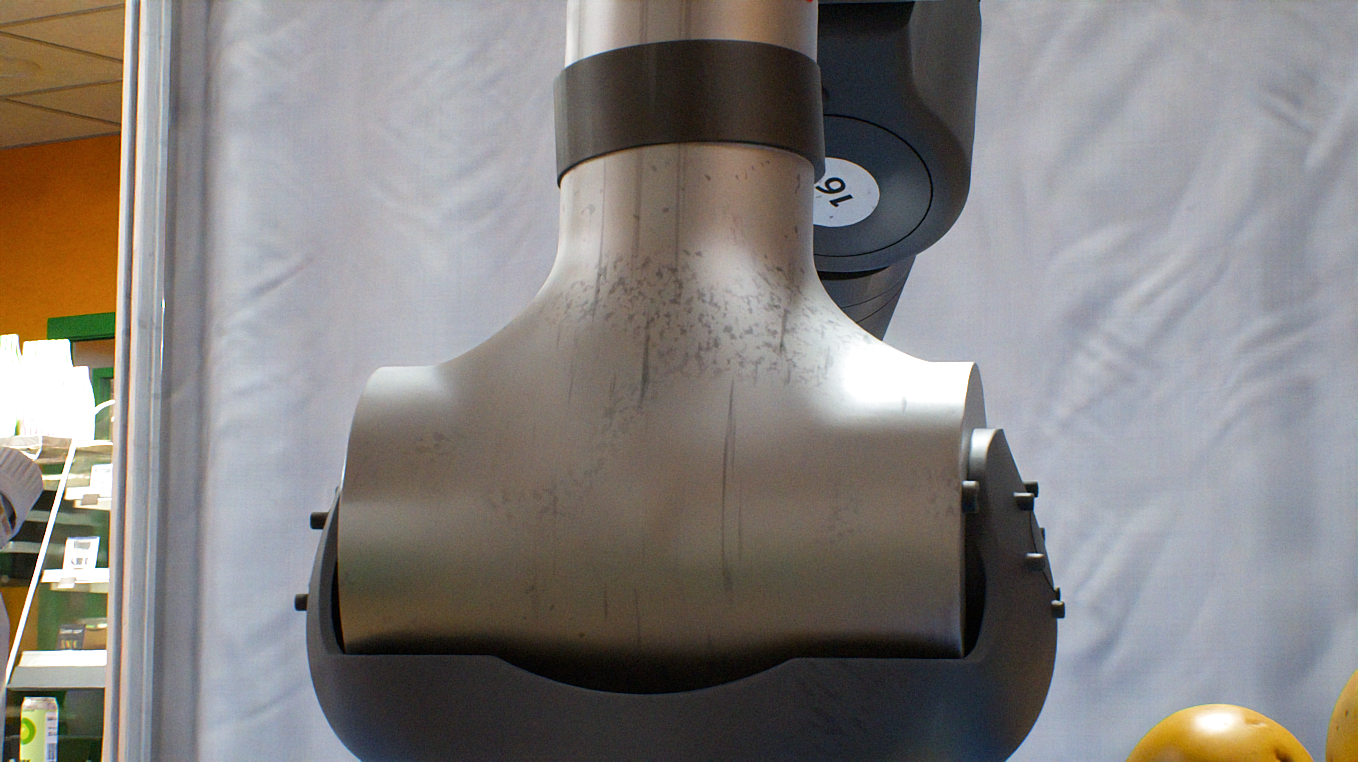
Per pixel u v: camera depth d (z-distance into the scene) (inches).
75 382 261.43
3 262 366.91
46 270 362.93
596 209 23.37
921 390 22.60
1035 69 66.20
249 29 78.51
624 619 22.40
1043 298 65.54
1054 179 65.59
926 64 31.62
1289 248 62.75
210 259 78.81
